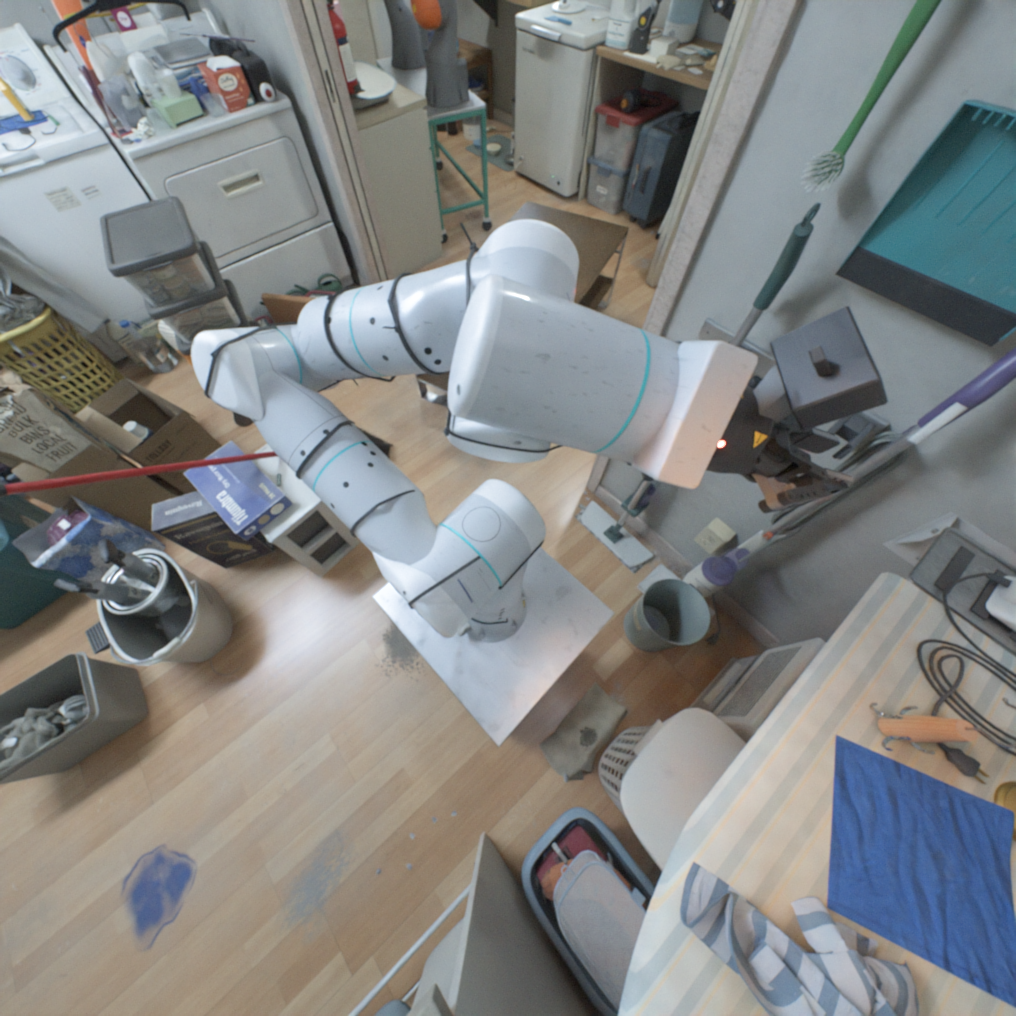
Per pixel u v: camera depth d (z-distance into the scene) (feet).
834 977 1.481
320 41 5.283
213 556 5.304
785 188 2.311
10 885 4.112
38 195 5.719
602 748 4.508
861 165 2.031
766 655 4.062
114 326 7.012
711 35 7.561
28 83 6.005
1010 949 1.636
